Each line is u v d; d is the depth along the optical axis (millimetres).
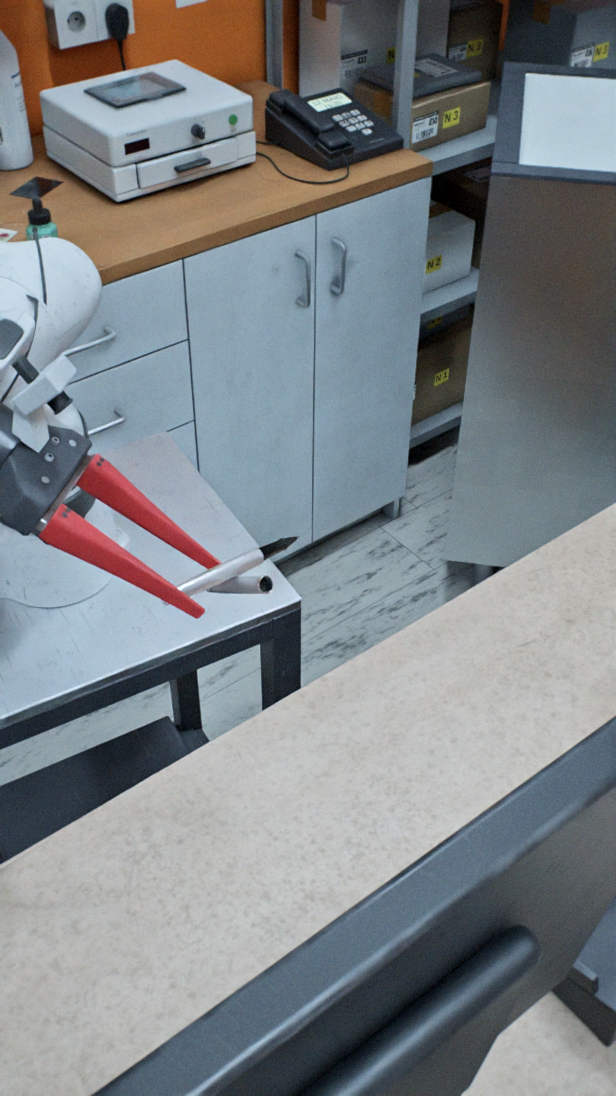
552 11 2428
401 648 1062
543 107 2213
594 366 1999
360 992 387
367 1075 426
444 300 2549
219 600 1287
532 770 954
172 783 941
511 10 2511
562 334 1968
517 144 1877
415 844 898
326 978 375
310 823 912
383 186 2027
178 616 1267
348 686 1025
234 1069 354
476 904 415
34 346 1059
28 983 806
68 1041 774
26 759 2126
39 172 2017
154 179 1916
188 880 871
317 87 2399
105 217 1878
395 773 951
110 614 1268
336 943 384
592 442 2108
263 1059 360
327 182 1985
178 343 1922
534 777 438
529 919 503
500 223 1851
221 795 932
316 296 2072
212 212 1896
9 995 798
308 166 2048
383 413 2394
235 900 858
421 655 1055
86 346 1758
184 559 1340
